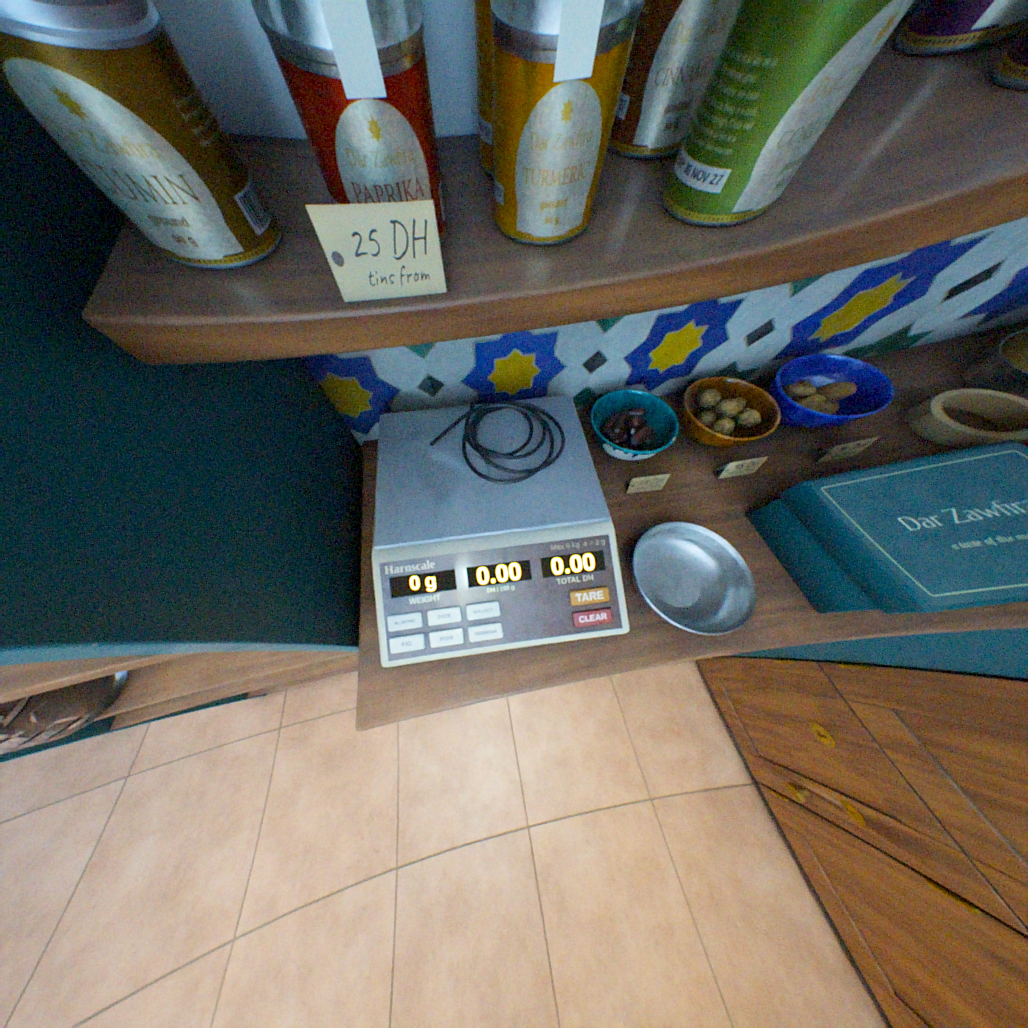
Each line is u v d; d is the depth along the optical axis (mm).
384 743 1083
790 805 894
